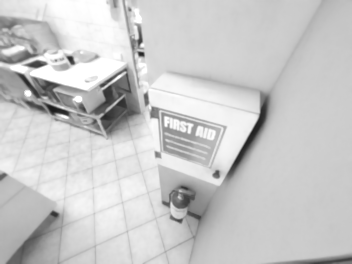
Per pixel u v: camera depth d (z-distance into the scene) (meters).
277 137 0.318
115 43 2.011
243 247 0.323
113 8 1.678
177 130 0.559
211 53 0.472
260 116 0.492
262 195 0.306
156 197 1.775
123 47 2.008
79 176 1.926
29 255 1.401
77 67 2.004
